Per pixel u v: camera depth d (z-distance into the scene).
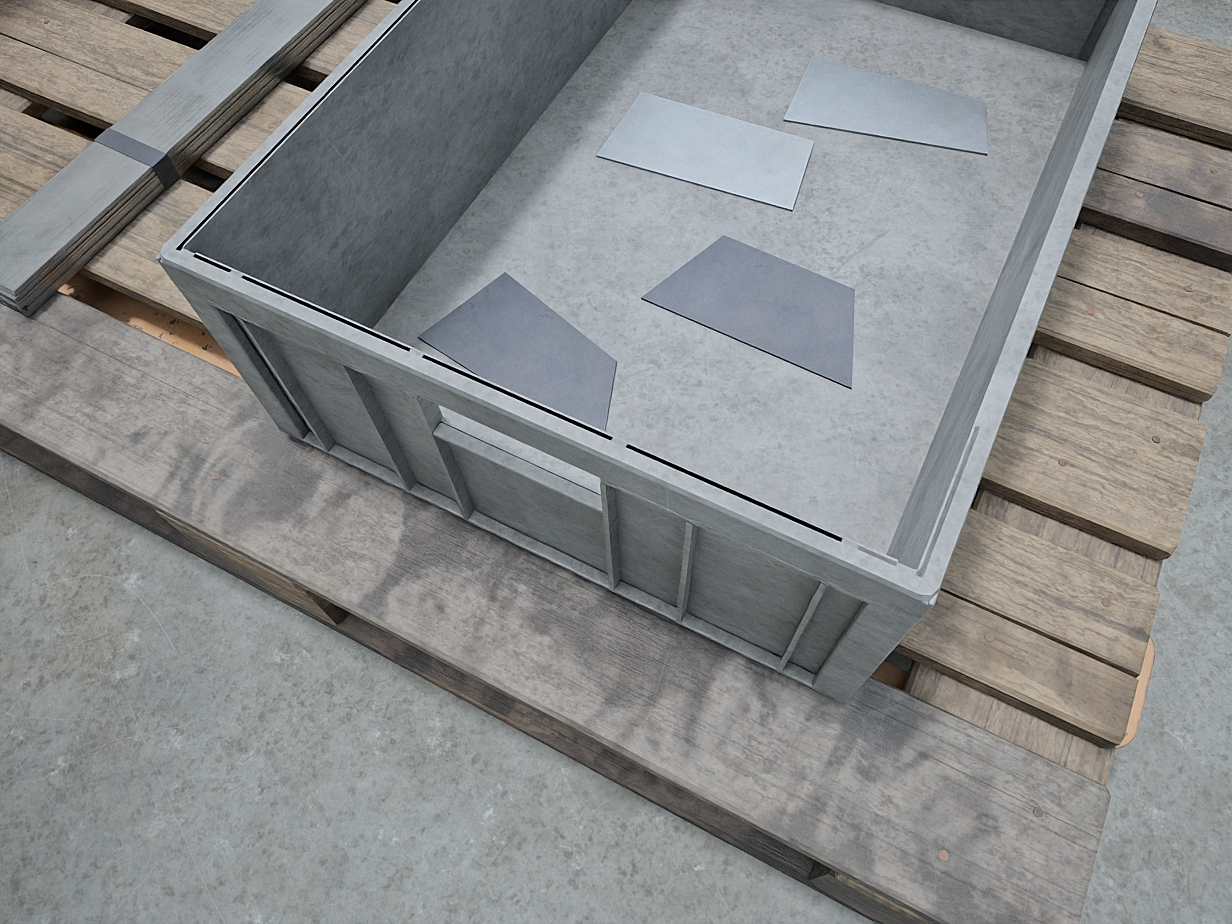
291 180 0.489
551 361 0.603
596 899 0.582
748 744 0.496
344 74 0.496
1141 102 0.727
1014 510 0.578
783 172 0.680
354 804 0.614
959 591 0.534
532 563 0.549
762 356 0.603
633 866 0.591
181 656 0.666
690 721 0.502
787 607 0.441
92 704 0.650
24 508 0.727
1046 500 0.563
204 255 0.454
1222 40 0.960
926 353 0.601
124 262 0.672
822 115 0.709
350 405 0.505
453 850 0.598
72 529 0.717
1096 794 0.479
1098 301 0.633
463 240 0.658
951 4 0.748
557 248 0.653
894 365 0.597
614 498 0.430
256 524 0.566
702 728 0.500
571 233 0.659
